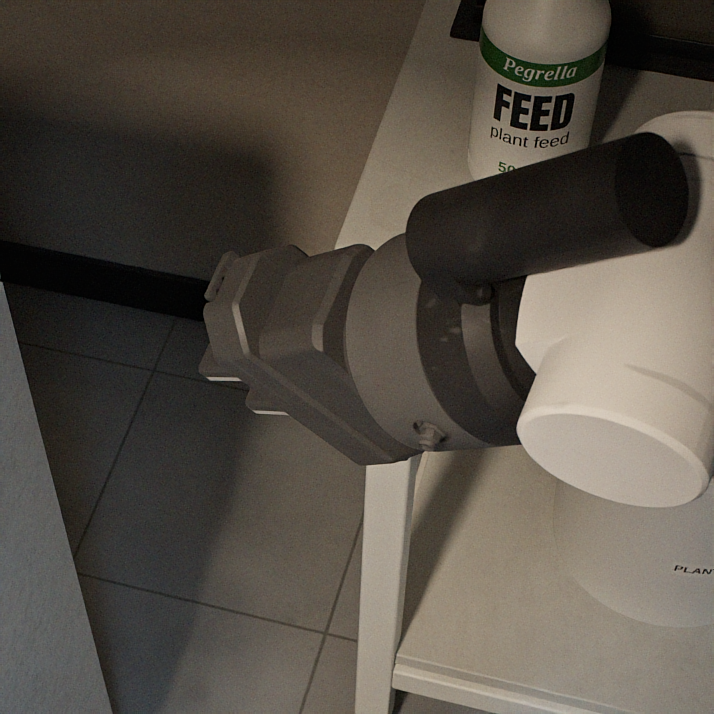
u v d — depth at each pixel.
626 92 0.985
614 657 1.401
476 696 1.416
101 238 1.789
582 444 0.483
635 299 0.468
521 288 0.513
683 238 0.470
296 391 0.631
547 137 0.886
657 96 0.982
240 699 1.583
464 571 1.454
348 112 1.518
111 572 1.669
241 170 1.629
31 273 1.863
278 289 0.621
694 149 0.480
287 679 1.593
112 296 1.855
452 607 1.434
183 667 1.605
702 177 0.476
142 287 1.824
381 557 1.258
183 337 1.838
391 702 1.501
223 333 0.621
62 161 1.697
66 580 1.138
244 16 1.455
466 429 0.554
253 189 1.648
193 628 1.629
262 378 0.630
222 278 0.630
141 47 1.524
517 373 0.526
